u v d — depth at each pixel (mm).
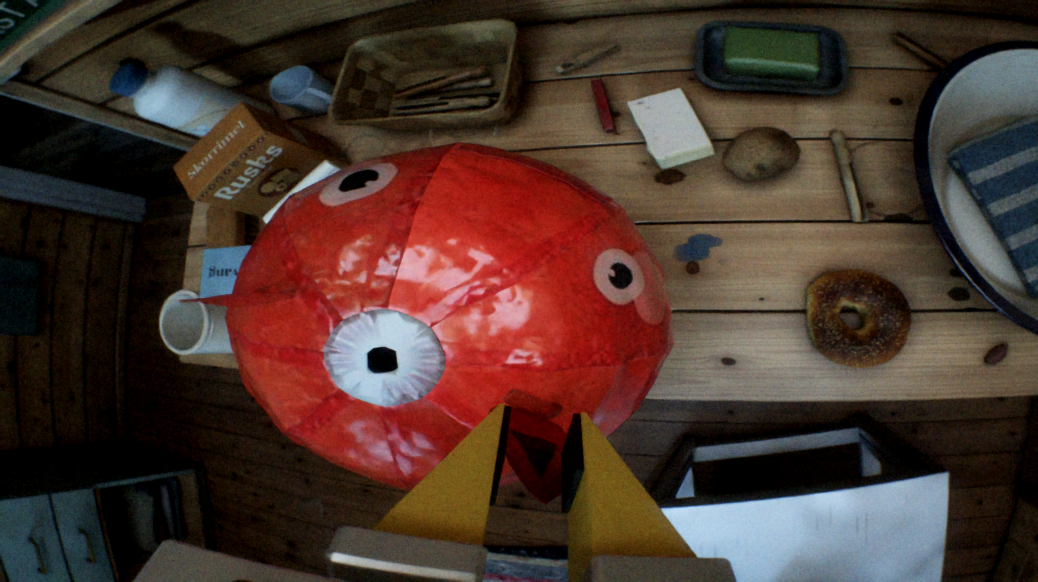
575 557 126
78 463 1362
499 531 1307
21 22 298
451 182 234
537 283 217
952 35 457
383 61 633
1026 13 407
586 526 124
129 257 1851
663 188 551
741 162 489
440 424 220
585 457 149
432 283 216
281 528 1523
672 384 528
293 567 1500
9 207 1375
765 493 647
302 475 1510
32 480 1105
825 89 486
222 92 631
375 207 225
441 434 221
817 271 495
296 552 1499
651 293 260
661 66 563
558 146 591
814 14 512
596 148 577
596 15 591
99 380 1718
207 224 684
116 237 1804
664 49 564
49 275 1541
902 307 441
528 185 246
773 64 486
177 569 81
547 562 1254
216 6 530
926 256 461
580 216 243
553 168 274
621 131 570
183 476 1551
